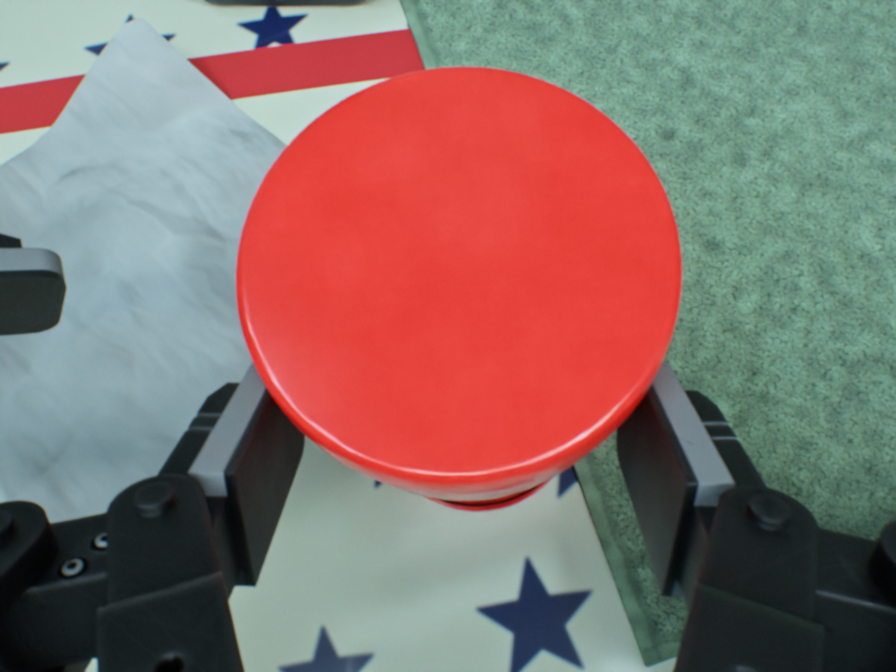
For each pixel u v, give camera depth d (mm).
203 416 111
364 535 259
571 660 245
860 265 286
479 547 257
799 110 309
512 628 248
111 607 64
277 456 112
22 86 321
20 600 77
